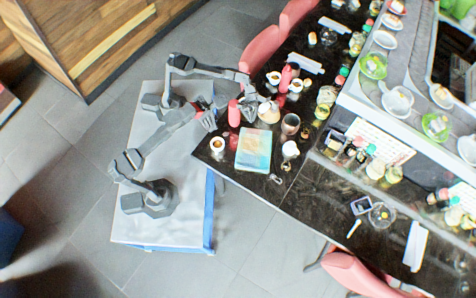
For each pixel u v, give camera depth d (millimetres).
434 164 1058
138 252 1729
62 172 1989
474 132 1007
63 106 2308
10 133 2159
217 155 1295
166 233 1182
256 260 1728
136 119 1470
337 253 1208
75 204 1868
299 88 1435
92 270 1646
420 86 1126
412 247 1081
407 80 1134
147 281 1637
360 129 1192
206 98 1543
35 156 2050
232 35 2760
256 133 1341
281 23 1740
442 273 1012
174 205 1237
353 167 1275
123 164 859
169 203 1241
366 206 1149
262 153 1291
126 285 1615
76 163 2032
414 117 1037
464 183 1008
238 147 1298
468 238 1084
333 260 1193
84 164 2030
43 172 1981
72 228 1778
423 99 1083
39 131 2172
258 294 1621
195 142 1406
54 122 2220
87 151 2086
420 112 1046
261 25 2853
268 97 1092
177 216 1221
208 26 2832
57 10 1530
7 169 1979
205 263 1712
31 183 1929
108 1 1881
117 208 1228
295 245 1778
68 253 1688
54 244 1709
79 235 1757
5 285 1508
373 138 1183
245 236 1805
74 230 1772
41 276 1584
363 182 1238
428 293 973
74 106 2306
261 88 1494
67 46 1775
